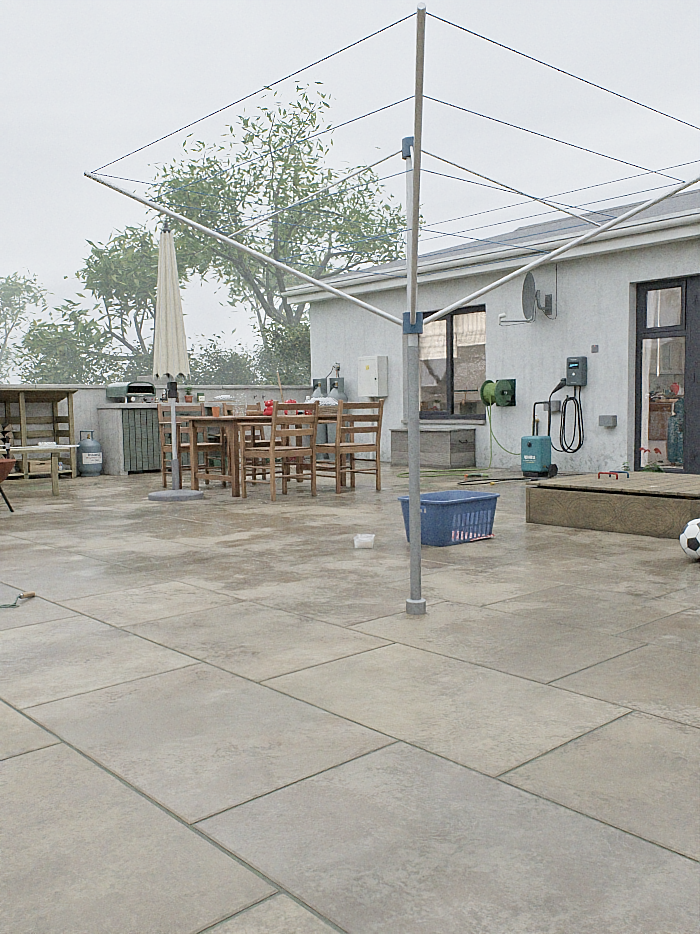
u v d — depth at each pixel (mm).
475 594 3649
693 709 2268
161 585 3953
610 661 2688
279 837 1631
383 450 12338
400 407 12020
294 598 3632
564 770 1904
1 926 1380
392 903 1413
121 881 1495
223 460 8746
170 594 3758
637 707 2286
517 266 10195
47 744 2108
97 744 2099
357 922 1364
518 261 10039
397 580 3972
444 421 11356
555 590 3703
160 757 2012
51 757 2029
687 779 1855
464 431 10860
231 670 2658
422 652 2812
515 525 5673
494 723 2184
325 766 1942
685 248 8801
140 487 8905
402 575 4079
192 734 2147
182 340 7598
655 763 1936
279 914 1389
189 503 7327
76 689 2512
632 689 2427
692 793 1790
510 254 10001
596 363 9646
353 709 2298
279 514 6468
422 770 1912
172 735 2144
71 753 2049
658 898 1421
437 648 2855
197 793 1821
